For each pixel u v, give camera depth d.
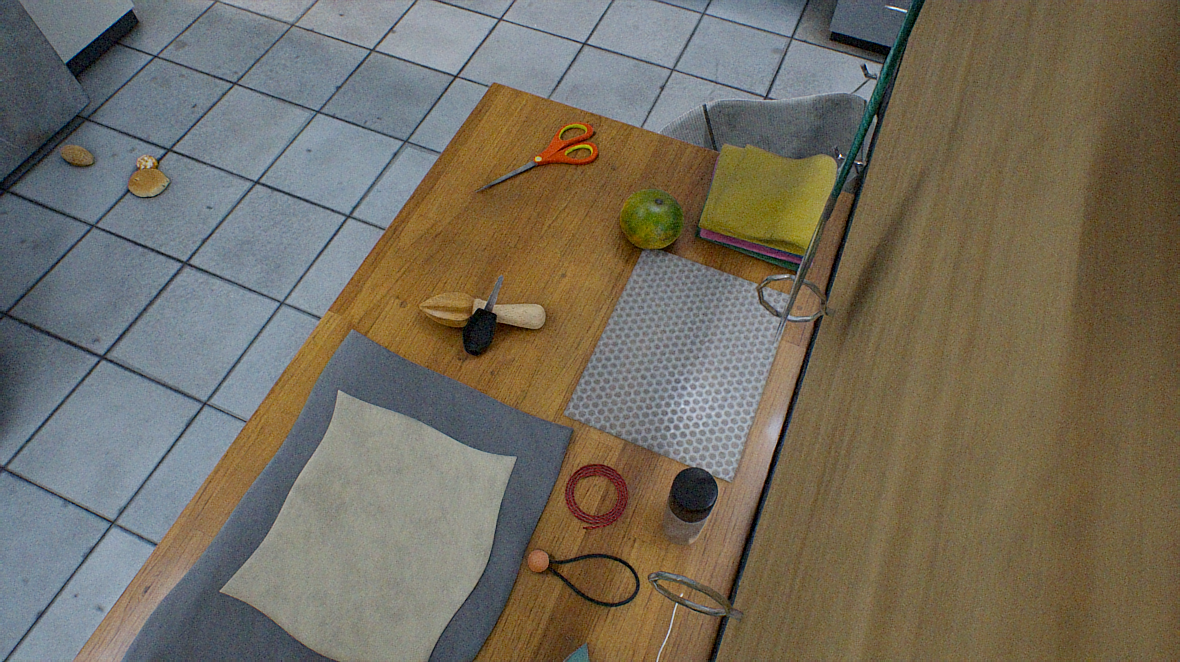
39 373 1.741
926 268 0.293
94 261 1.909
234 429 1.673
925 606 0.163
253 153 2.110
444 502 0.788
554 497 0.796
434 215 0.994
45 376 1.737
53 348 1.776
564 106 1.104
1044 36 0.243
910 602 0.174
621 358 0.884
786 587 0.342
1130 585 0.096
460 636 0.719
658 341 0.897
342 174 2.072
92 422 1.678
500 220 0.991
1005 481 0.146
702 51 2.355
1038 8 0.266
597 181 1.028
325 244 1.945
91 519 1.564
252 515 0.778
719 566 0.759
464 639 0.717
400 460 0.810
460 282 0.938
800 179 0.951
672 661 0.713
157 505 1.581
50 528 1.554
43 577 1.503
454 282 0.938
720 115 1.328
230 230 1.966
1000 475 0.149
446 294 0.895
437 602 0.733
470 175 1.032
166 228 1.967
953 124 0.351
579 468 0.810
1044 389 0.144
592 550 0.767
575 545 0.769
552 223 0.989
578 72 2.298
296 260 1.917
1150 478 0.100
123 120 2.172
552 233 0.980
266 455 0.817
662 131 1.306
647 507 0.791
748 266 0.956
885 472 0.241
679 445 0.828
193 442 1.655
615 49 2.356
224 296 1.858
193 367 1.753
